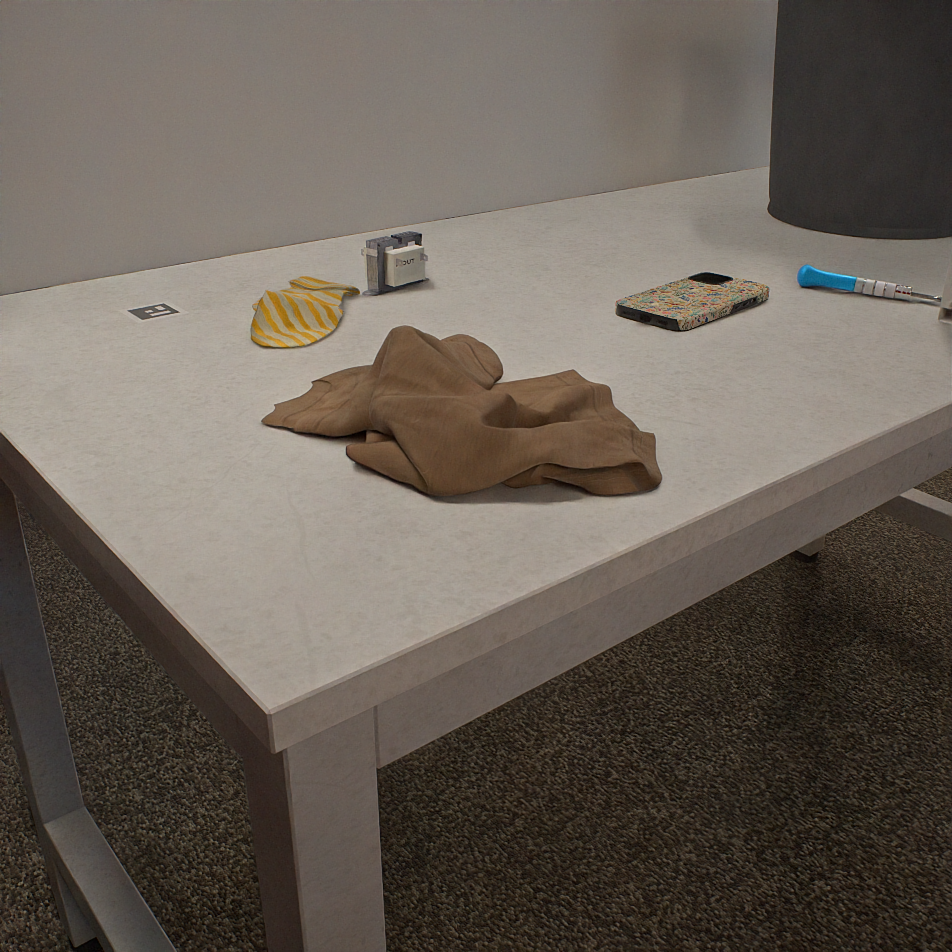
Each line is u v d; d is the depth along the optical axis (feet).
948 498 7.680
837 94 3.743
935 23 3.513
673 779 4.993
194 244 3.528
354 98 3.720
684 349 2.742
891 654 5.913
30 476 2.137
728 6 4.776
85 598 6.404
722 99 4.973
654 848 4.596
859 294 3.226
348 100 3.707
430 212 4.111
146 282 3.310
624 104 4.574
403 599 1.648
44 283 3.253
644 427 2.272
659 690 5.615
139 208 3.363
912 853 4.563
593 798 4.877
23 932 4.158
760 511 2.033
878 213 3.861
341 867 1.655
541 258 3.600
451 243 3.791
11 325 2.909
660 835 4.666
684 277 3.388
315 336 2.786
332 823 1.604
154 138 3.314
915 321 2.980
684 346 2.764
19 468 2.200
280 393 2.444
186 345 2.754
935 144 3.717
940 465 2.585
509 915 4.264
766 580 6.634
